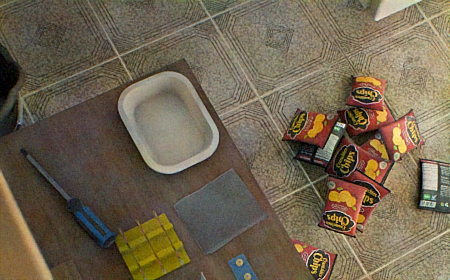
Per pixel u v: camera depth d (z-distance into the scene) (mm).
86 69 1989
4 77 1828
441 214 1949
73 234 987
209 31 2063
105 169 1022
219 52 2044
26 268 218
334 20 2115
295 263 1004
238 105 1996
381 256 1894
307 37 2088
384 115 1974
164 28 2052
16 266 218
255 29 2080
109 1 2064
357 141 1995
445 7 2167
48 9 2037
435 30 2139
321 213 1917
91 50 2008
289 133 1944
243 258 993
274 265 1000
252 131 1975
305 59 2063
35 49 1992
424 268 1894
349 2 2140
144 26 2048
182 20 2066
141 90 1043
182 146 1040
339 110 2000
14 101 1686
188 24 2064
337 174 1868
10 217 223
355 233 1908
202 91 1076
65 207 999
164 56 2024
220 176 1030
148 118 1049
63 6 2044
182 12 2075
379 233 1914
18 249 220
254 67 2039
